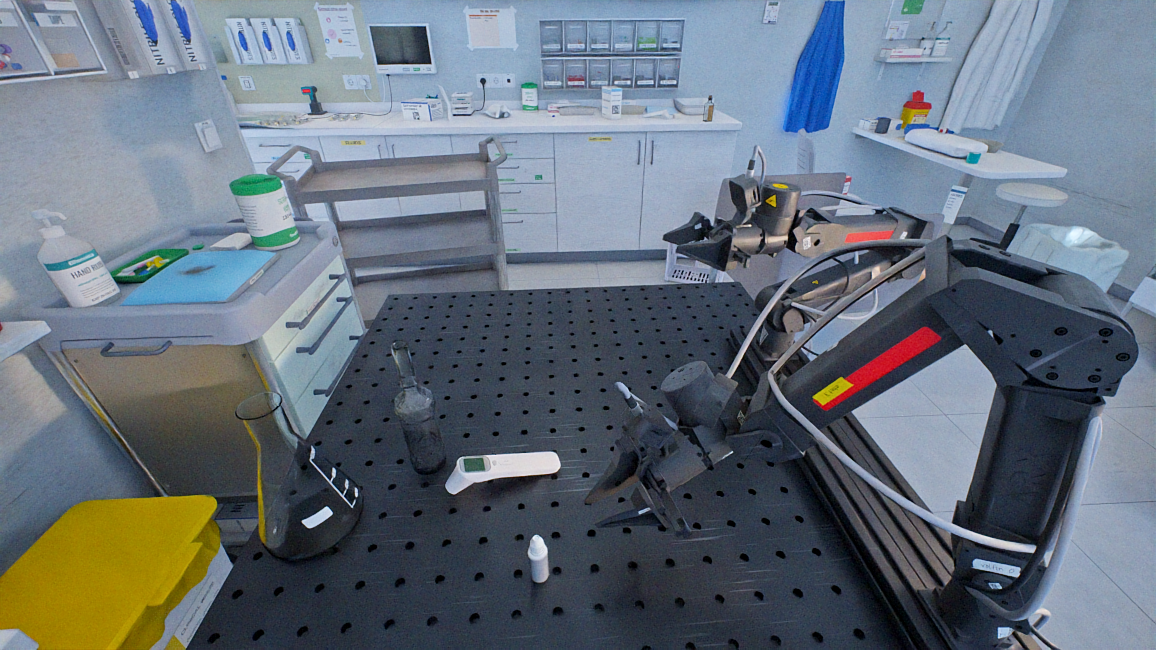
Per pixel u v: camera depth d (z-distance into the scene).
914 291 0.400
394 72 2.967
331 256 1.261
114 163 1.156
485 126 2.695
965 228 3.770
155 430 1.073
